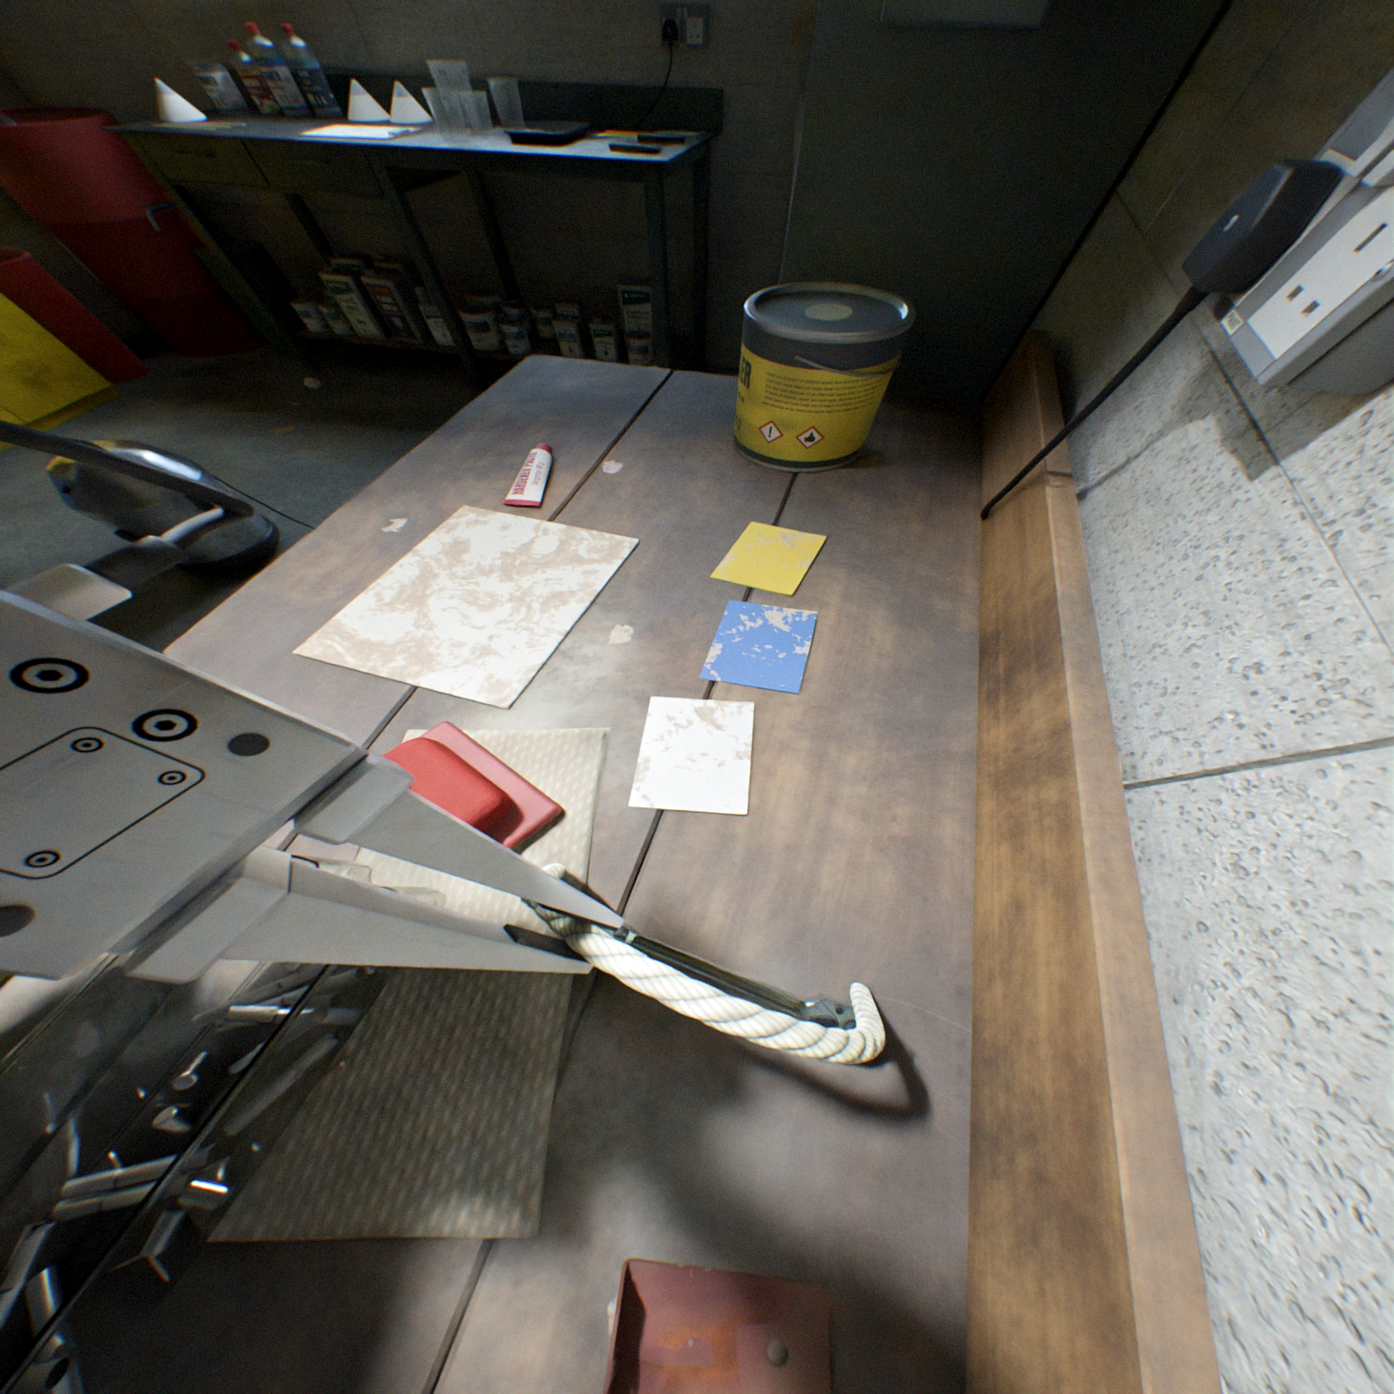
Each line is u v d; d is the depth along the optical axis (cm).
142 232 206.1
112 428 210.5
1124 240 47.4
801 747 35.1
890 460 56.2
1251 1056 16.8
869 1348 19.7
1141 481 32.7
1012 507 43.0
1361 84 25.8
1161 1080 17.4
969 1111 23.9
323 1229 21.3
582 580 44.1
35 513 177.2
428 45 164.4
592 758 34.2
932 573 45.5
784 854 30.8
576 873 29.8
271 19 166.6
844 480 53.9
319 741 10.3
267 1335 19.8
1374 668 17.0
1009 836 27.8
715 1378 19.0
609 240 206.5
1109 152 50.7
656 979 13.7
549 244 212.8
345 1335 19.8
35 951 7.8
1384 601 17.3
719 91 158.0
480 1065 24.5
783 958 27.5
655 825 32.1
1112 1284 15.2
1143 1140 16.4
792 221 61.5
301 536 171.0
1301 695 18.9
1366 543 18.5
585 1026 25.7
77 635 8.3
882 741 35.4
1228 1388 14.7
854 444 52.9
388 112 180.6
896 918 28.7
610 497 51.8
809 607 42.9
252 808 9.6
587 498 51.7
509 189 197.3
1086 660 28.1
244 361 247.6
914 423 60.9
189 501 135.8
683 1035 25.5
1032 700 30.1
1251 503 23.9
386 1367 19.3
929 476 54.4
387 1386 19.1
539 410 62.1
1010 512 43.0
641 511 50.5
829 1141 23.2
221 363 246.2
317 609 42.4
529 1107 23.6
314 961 10.6
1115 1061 17.6
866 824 31.9
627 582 44.5
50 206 192.8
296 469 194.1
